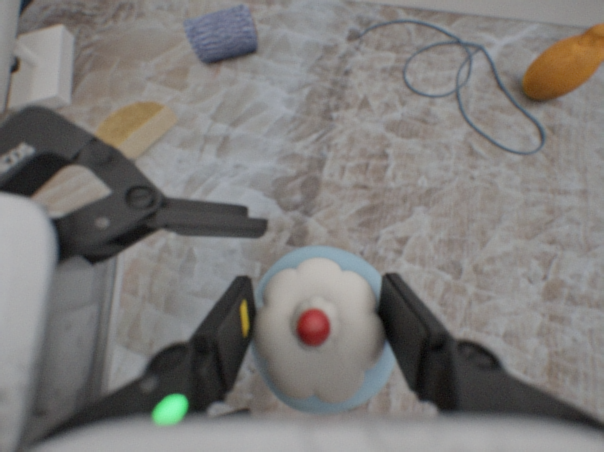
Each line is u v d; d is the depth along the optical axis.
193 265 0.268
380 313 0.100
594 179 0.264
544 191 0.264
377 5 0.365
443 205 0.267
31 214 0.051
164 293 0.261
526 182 0.268
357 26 0.356
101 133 0.295
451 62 0.324
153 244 0.278
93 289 0.080
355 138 0.300
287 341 0.087
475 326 0.230
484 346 0.056
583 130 0.281
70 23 0.405
